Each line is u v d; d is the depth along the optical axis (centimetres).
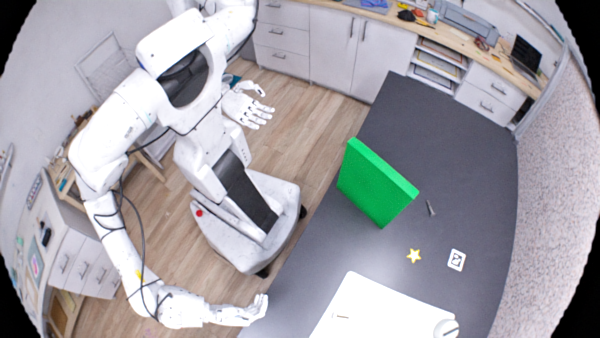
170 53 30.6
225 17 42.6
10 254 51.1
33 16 34.3
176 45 30.9
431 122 95.6
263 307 50.1
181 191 171.5
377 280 65.4
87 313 113.8
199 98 47.3
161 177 169.7
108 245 44.8
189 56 38.5
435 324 55.1
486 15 123.3
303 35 175.1
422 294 61.3
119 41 118.8
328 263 69.3
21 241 62.7
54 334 73.5
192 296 47.3
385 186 57.2
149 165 153.3
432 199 77.6
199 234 154.2
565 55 34.7
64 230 75.2
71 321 92.7
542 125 64.1
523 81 101.0
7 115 49.2
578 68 25.1
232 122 66.1
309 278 67.2
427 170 83.7
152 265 141.8
